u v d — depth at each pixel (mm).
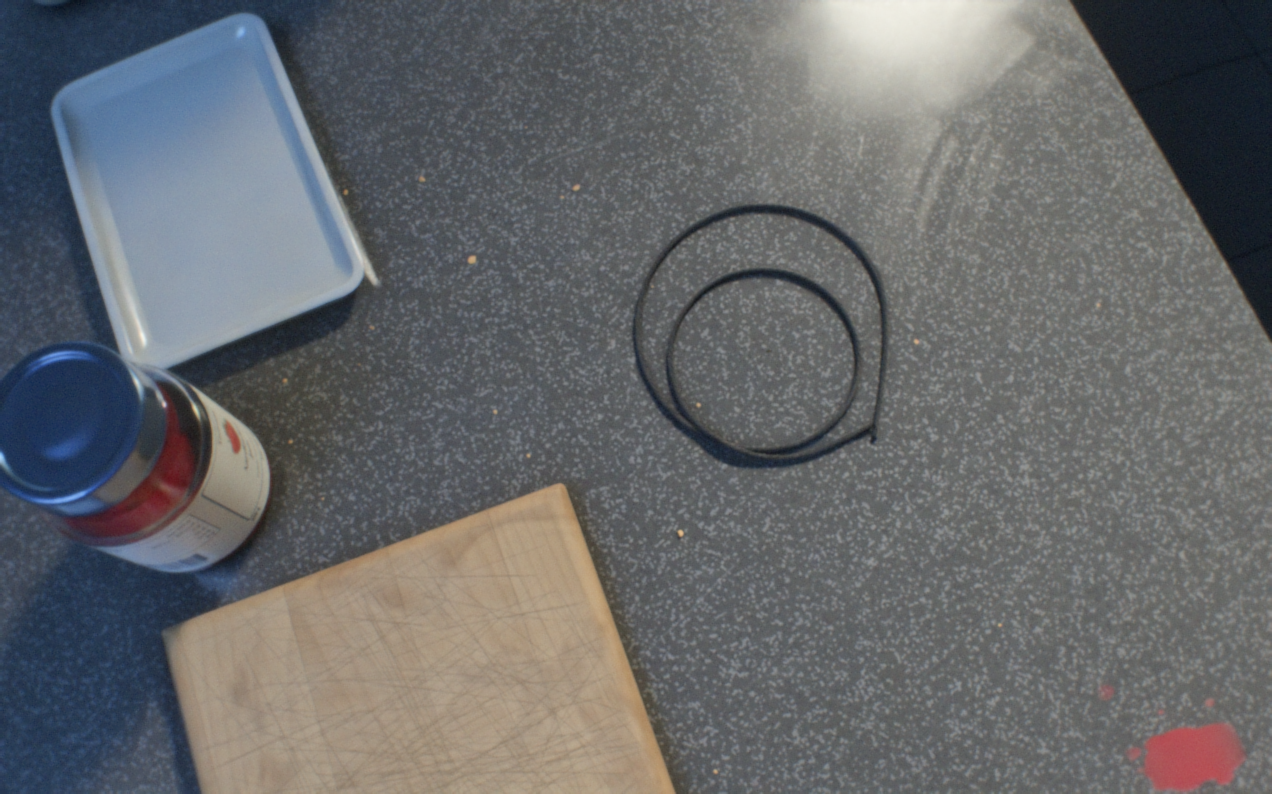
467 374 474
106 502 354
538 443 464
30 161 508
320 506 456
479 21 530
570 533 436
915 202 498
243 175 498
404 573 431
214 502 400
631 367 474
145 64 512
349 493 458
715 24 529
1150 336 477
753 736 426
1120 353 475
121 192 496
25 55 528
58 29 532
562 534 435
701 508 455
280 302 478
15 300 486
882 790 420
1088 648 436
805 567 447
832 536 451
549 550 433
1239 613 440
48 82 522
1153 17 1609
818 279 487
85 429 349
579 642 422
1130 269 487
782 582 445
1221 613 440
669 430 465
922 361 474
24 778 422
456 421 467
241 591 445
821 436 464
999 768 422
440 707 415
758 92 517
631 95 517
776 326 480
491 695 416
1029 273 487
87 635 440
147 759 425
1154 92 1568
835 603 442
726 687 432
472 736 412
